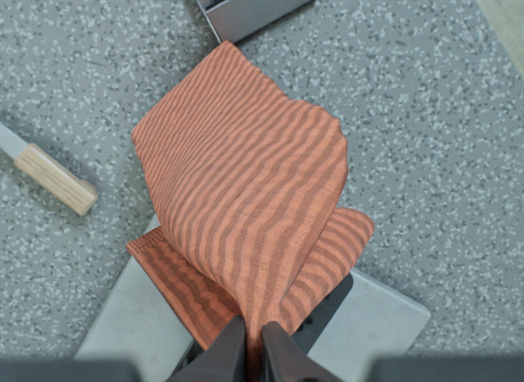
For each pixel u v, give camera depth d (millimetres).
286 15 342
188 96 303
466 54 350
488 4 1206
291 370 92
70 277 383
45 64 346
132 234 376
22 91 350
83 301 387
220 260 144
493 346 404
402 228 379
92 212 371
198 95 296
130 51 345
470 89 356
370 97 356
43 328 392
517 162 369
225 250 146
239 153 200
